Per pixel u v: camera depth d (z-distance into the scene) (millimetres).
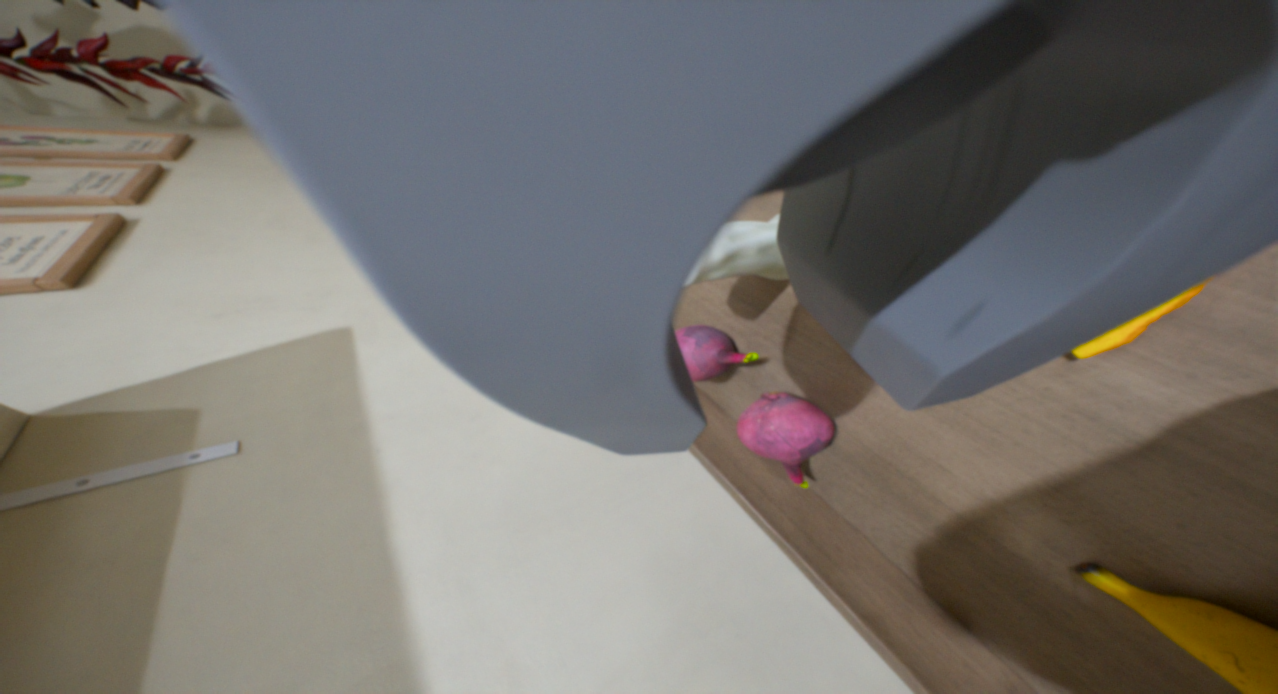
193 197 742
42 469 293
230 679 215
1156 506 169
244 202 755
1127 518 179
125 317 443
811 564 296
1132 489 174
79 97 1066
